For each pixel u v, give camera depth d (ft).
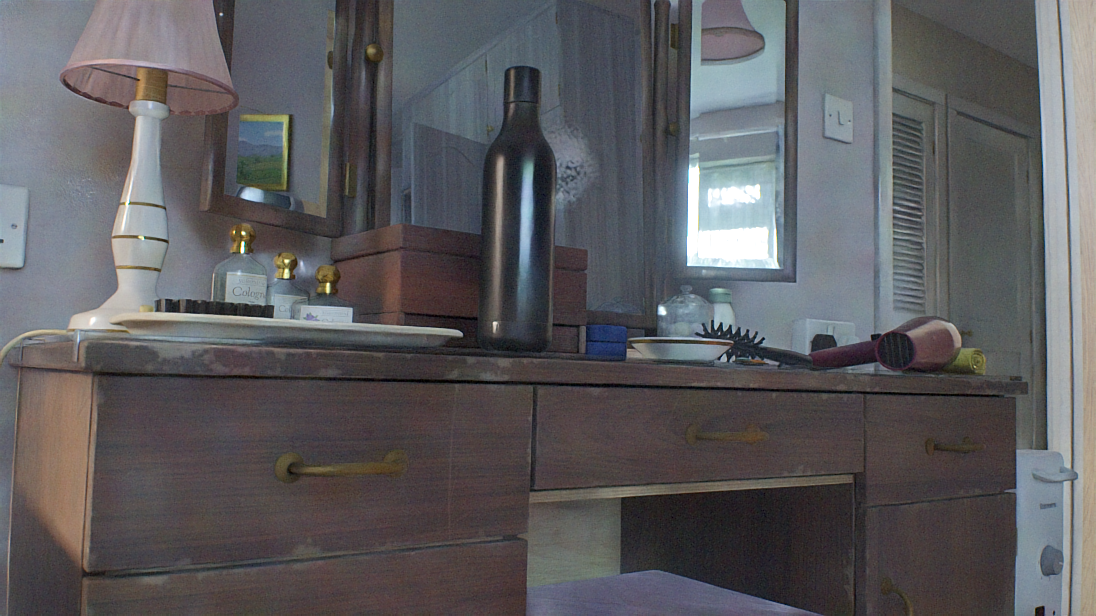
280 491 2.181
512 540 2.565
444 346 3.031
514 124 2.773
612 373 2.745
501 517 2.535
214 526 2.089
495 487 2.529
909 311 13.212
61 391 2.343
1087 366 7.730
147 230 2.603
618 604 3.509
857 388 3.431
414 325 2.917
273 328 2.229
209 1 2.716
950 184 13.844
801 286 5.669
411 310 2.902
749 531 3.934
